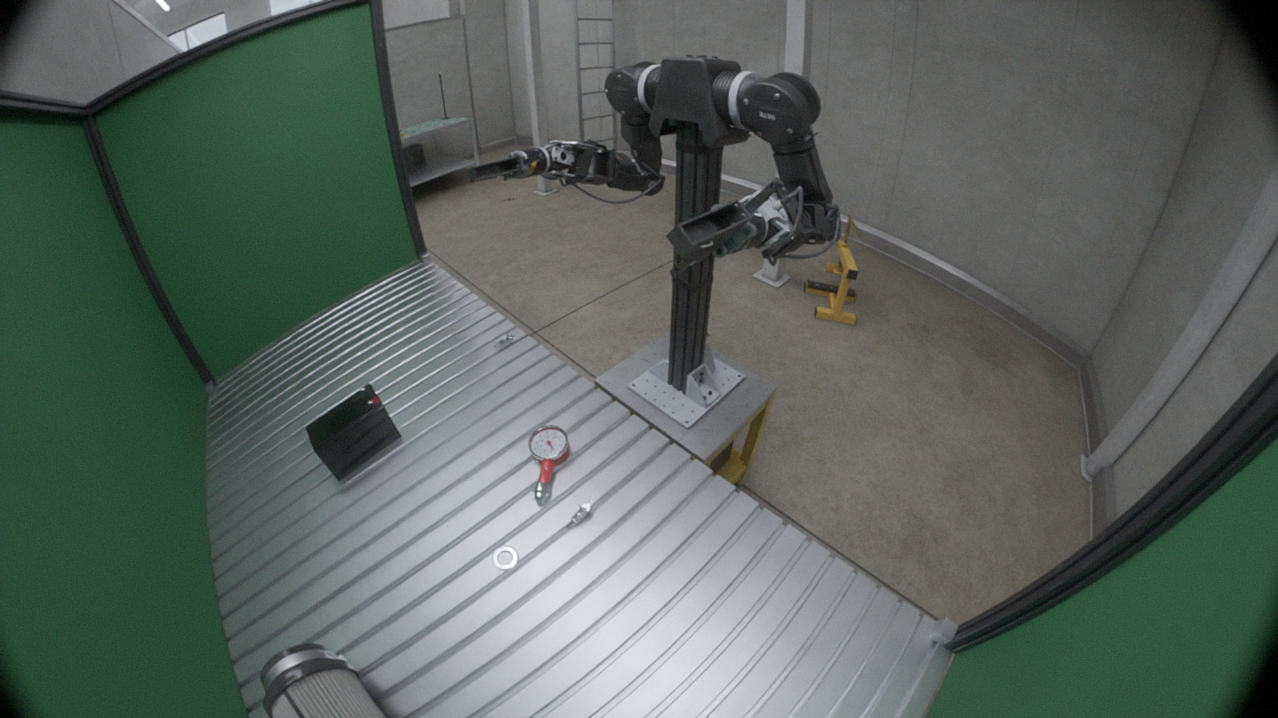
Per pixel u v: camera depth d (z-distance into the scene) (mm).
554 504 586
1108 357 1313
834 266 2103
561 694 371
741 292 2263
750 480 1383
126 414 322
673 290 875
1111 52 609
